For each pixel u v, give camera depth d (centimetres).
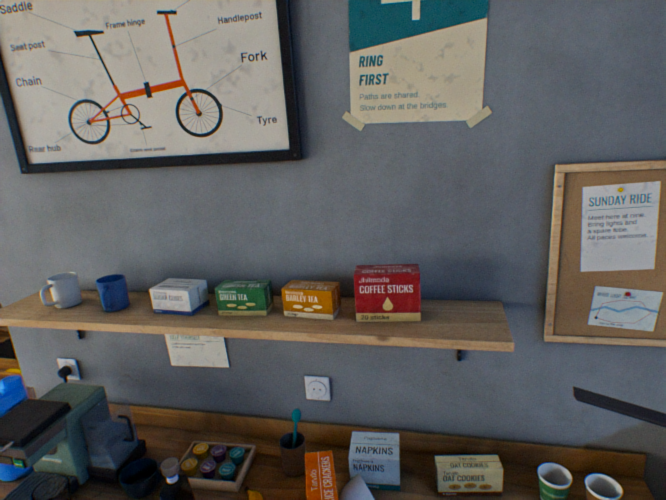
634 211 98.7
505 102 99.5
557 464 120.4
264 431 140.2
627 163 95.9
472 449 125.1
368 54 103.0
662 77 91.6
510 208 105.6
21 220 140.0
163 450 138.4
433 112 103.4
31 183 135.1
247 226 122.7
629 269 102.3
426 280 115.4
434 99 102.6
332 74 106.2
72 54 119.1
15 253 144.4
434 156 106.2
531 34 94.7
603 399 85.2
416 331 99.7
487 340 93.6
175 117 117.5
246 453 133.5
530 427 120.4
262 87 110.0
